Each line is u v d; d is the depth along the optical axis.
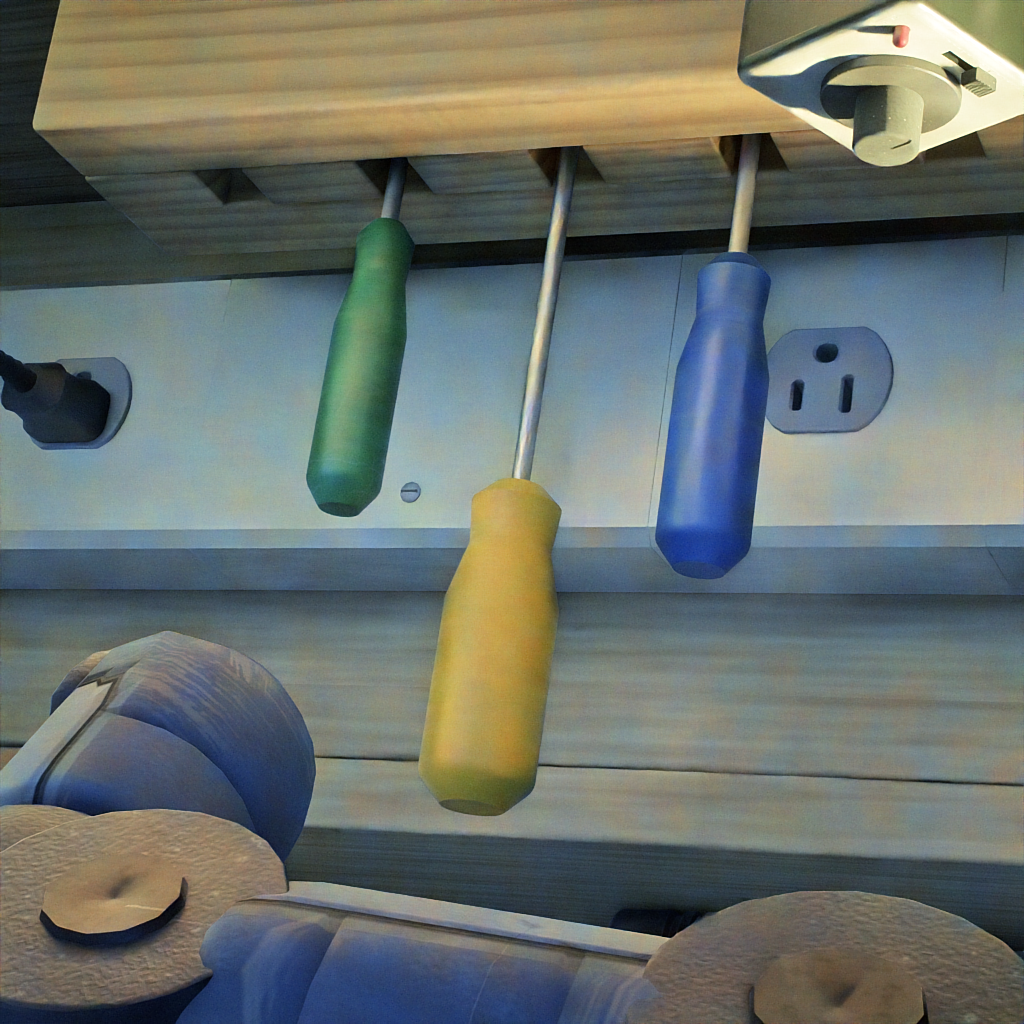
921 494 0.567
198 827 0.115
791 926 0.103
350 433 0.552
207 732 0.147
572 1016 0.099
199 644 0.156
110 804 0.140
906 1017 0.096
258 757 0.150
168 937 0.107
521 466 0.538
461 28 0.548
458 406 0.627
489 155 0.565
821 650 0.604
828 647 0.603
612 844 0.608
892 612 0.600
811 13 0.433
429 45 0.549
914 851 0.576
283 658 0.665
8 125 0.717
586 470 0.605
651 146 0.549
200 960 0.105
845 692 0.597
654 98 0.529
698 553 0.507
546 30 0.539
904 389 0.579
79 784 0.140
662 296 0.615
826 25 0.429
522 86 0.536
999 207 0.554
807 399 0.586
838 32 0.428
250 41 0.570
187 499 0.650
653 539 0.593
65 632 0.697
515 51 0.540
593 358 0.616
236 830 0.114
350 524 0.626
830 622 0.606
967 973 0.100
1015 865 0.566
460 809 0.516
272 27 0.569
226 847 0.113
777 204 0.567
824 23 0.430
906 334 0.584
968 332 0.578
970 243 0.587
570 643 0.632
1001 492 0.559
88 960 0.106
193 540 0.647
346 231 0.614
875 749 0.589
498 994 0.101
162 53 0.579
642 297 0.617
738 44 0.518
